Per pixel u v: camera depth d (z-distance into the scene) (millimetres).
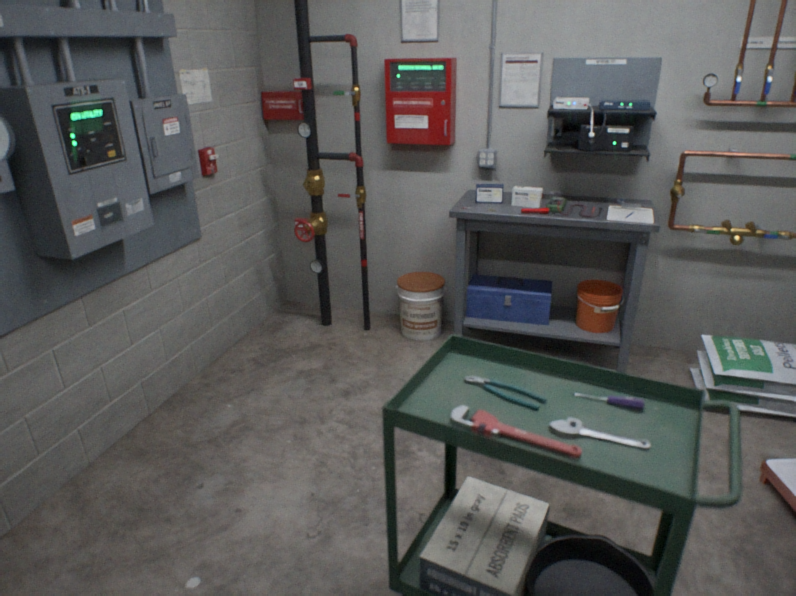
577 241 3359
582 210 2958
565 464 1296
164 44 2697
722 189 2998
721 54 2755
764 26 2654
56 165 2010
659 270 3275
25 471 2261
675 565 1253
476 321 3309
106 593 1956
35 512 2311
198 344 3257
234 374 3280
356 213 3749
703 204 3057
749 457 2527
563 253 3416
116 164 2271
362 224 3445
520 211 2963
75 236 2123
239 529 2214
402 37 3190
